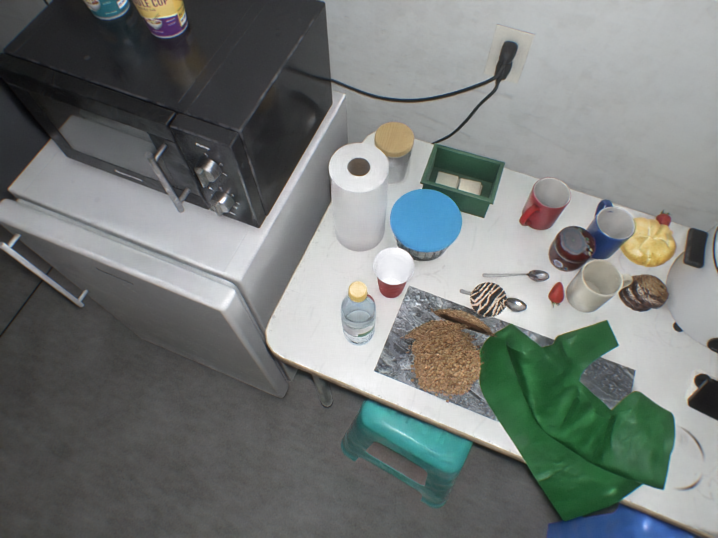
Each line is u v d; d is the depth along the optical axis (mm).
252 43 893
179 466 1642
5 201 1075
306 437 1682
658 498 921
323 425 1698
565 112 1044
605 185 1173
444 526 1571
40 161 1114
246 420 1705
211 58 878
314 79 1018
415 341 1018
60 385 1753
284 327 1058
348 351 1036
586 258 1038
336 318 1066
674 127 976
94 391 1744
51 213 1076
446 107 1160
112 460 1649
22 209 1066
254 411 1717
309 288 1096
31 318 1857
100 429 1691
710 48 827
